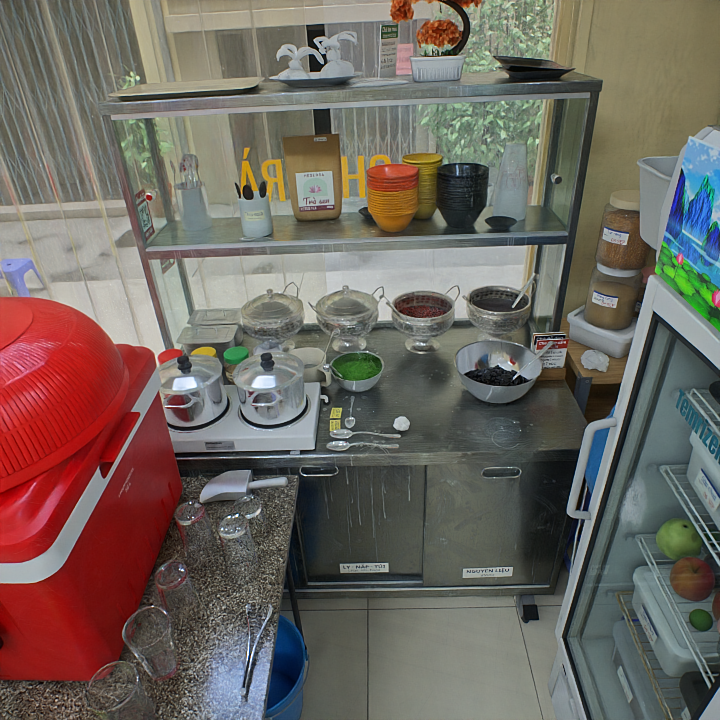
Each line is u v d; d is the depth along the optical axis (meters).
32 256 4.938
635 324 1.673
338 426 1.461
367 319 1.683
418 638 1.772
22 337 0.858
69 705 0.931
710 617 0.952
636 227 1.470
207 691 0.944
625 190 1.534
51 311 0.946
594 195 1.693
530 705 1.582
